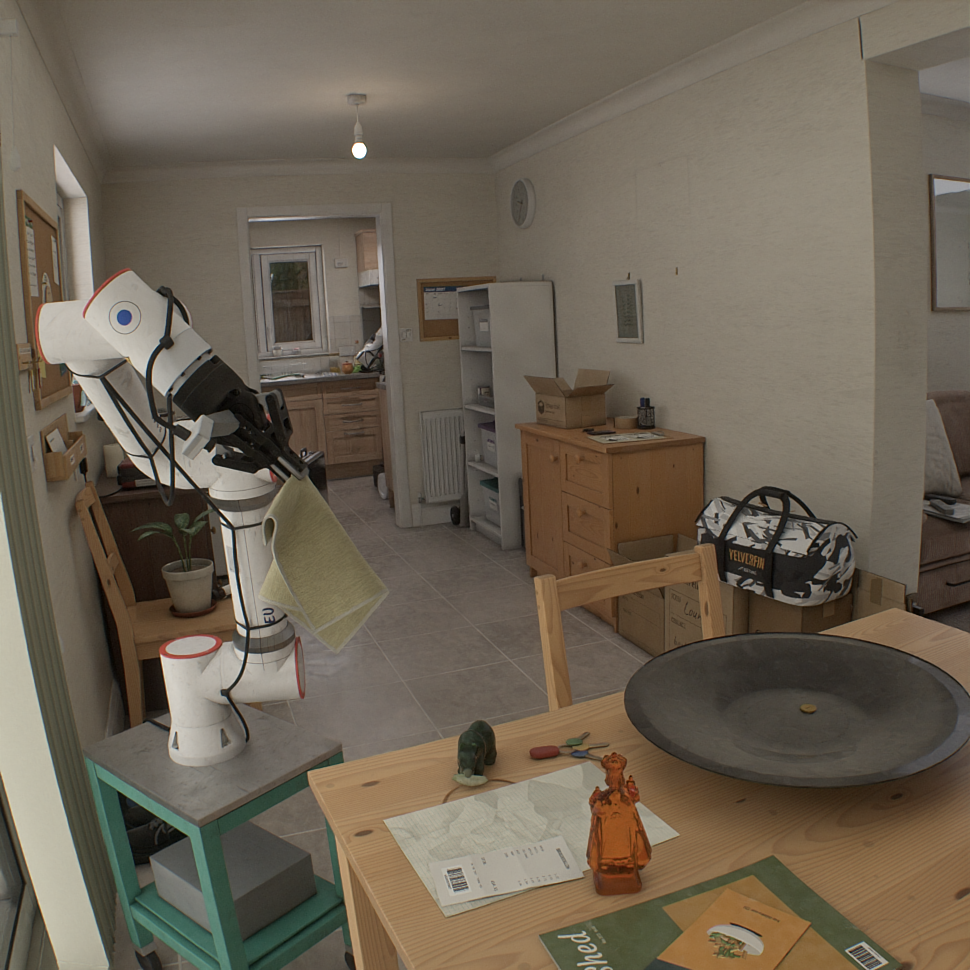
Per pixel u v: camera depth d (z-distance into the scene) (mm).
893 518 2760
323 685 3188
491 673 3239
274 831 2220
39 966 1632
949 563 3365
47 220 2336
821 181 2729
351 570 1012
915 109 2548
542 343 4825
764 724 1142
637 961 744
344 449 7347
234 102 3502
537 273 5006
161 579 2928
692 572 1611
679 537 3575
